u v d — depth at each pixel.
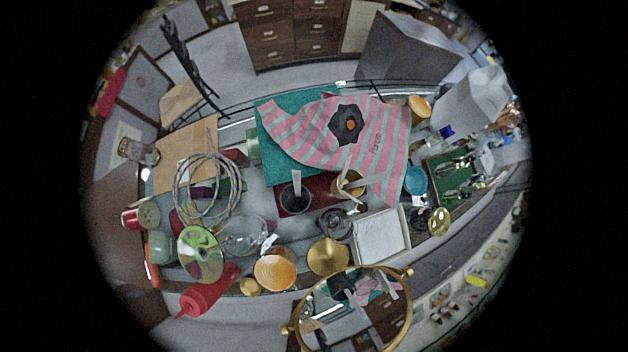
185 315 0.874
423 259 0.967
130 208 0.254
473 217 1.100
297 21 0.940
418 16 0.830
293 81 1.475
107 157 0.562
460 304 0.444
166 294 0.920
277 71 1.519
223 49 1.700
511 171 1.224
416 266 0.926
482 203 1.132
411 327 0.487
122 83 0.626
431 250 1.053
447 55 0.627
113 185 0.343
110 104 0.540
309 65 1.540
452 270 0.632
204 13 1.517
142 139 0.972
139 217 0.246
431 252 1.038
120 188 0.341
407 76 0.927
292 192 0.337
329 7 0.832
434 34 0.625
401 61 0.778
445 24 0.826
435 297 0.528
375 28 0.796
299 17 0.902
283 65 1.497
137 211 0.245
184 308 0.119
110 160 0.591
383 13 0.642
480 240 0.689
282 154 0.362
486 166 0.308
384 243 0.277
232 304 0.959
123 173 0.356
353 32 1.126
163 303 0.857
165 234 0.275
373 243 0.278
